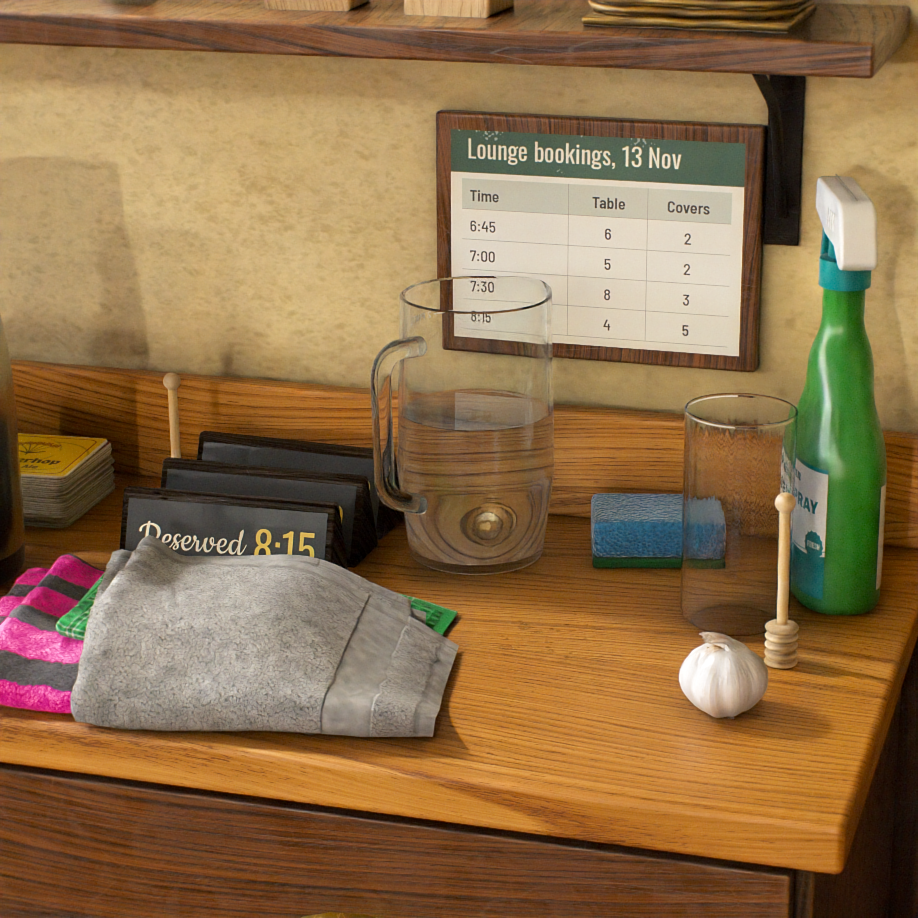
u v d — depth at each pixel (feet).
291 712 4.408
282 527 5.164
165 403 5.855
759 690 4.489
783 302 5.427
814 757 4.359
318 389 5.734
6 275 5.999
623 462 5.546
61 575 4.932
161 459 5.905
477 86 5.488
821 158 5.303
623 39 4.746
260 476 5.382
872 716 4.531
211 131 5.717
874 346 5.395
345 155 5.634
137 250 5.870
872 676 4.714
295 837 4.480
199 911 4.595
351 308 5.747
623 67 4.765
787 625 4.744
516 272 5.545
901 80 5.200
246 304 5.826
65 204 5.890
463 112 5.476
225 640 4.518
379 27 4.890
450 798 4.303
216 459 5.627
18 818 4.656
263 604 4.605
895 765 5.605
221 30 4.992
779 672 4.736
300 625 4.567
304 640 4.531
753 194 5.326
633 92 5.384
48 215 5.913
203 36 5.008
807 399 5.026
